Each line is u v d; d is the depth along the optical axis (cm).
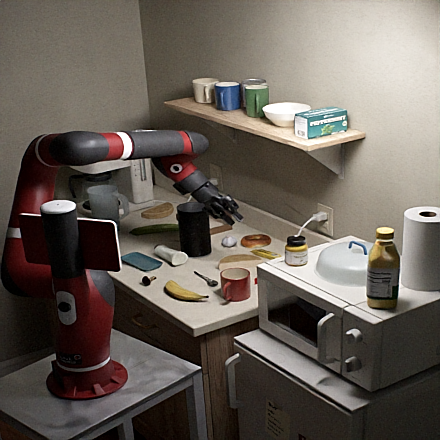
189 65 309.4
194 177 254.1
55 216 198.9
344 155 256.1
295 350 232.9
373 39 229.9
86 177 316.0
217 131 308.9
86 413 212.2
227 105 273.6
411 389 215.5
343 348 212.5
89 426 206.8
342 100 248.5
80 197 342.9
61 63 316.1
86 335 214.2
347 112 248.5
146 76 337.7
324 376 219.8
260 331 243.8
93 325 214.3
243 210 305.6
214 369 248.9
